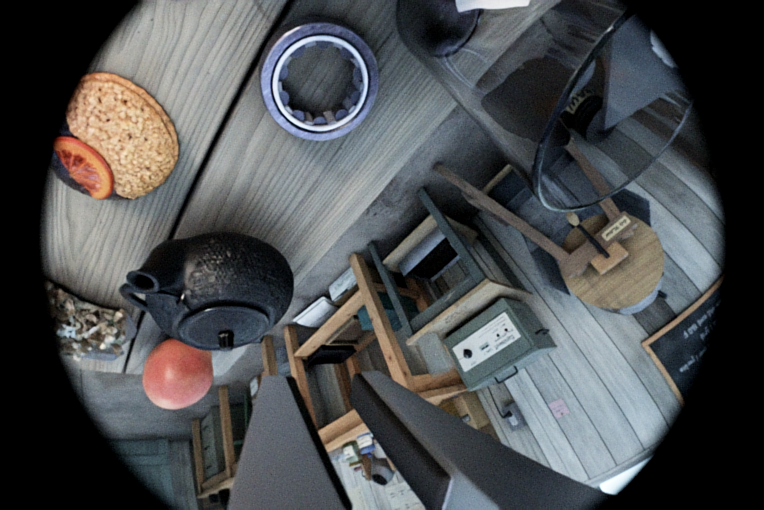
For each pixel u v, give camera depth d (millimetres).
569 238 990
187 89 162
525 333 1145
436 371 1802
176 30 138
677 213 1132
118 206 195
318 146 223
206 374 307
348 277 1791
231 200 229
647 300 870
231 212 237
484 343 1251
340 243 1614
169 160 179
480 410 1464
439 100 229
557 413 1292
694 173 1097
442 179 1528
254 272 206
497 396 1512
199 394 302
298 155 222
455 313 1245
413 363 1932
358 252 1730
